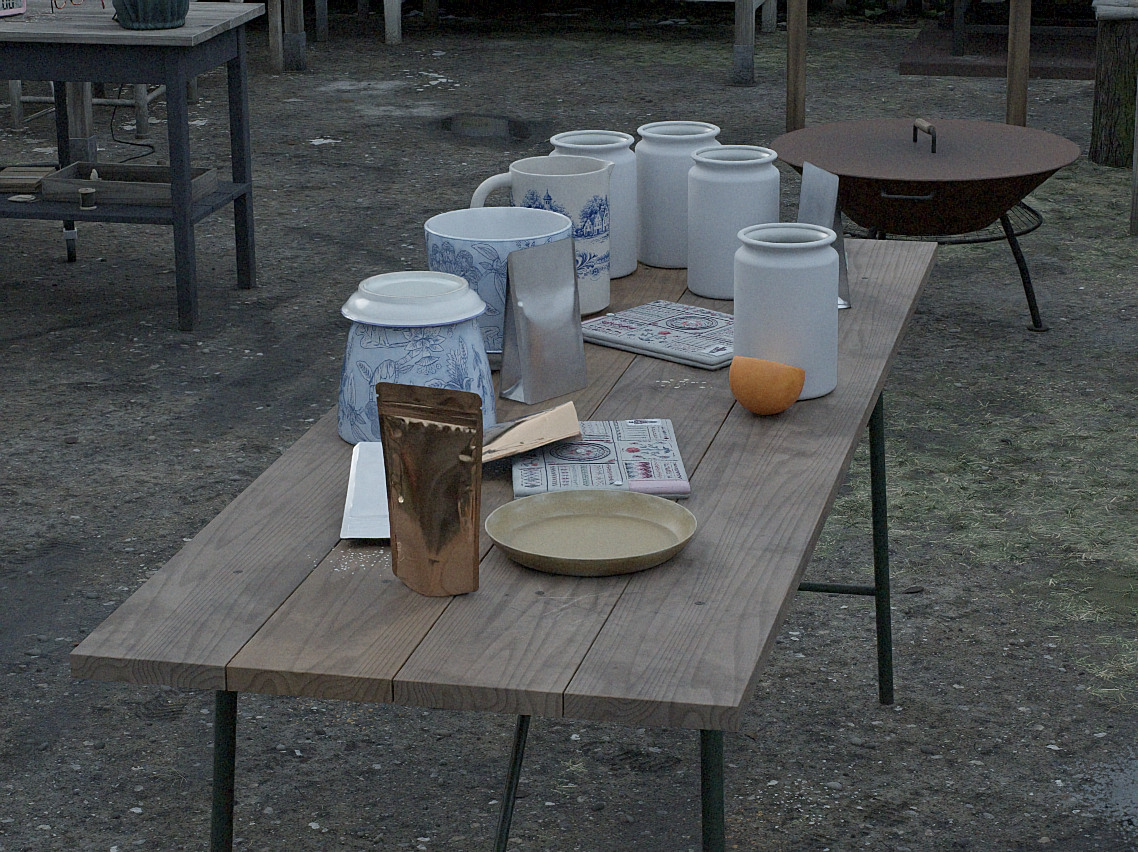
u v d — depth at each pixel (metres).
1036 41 10.846
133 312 7.135
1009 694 4.635
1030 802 4.226
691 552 3.094
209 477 5.808
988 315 7.018
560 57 10.855
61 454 5.973
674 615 2.907
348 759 4.407
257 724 4.546
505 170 8.812
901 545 5.355
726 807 4.220
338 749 4.445
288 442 6.039
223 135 9.421
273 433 6.105
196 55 6.881
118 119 9.724
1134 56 8.632
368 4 11.884
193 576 3.036
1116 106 8.707
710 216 4.142
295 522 3.207
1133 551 5.309
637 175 4.367
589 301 4.072
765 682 4.697
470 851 4.082
